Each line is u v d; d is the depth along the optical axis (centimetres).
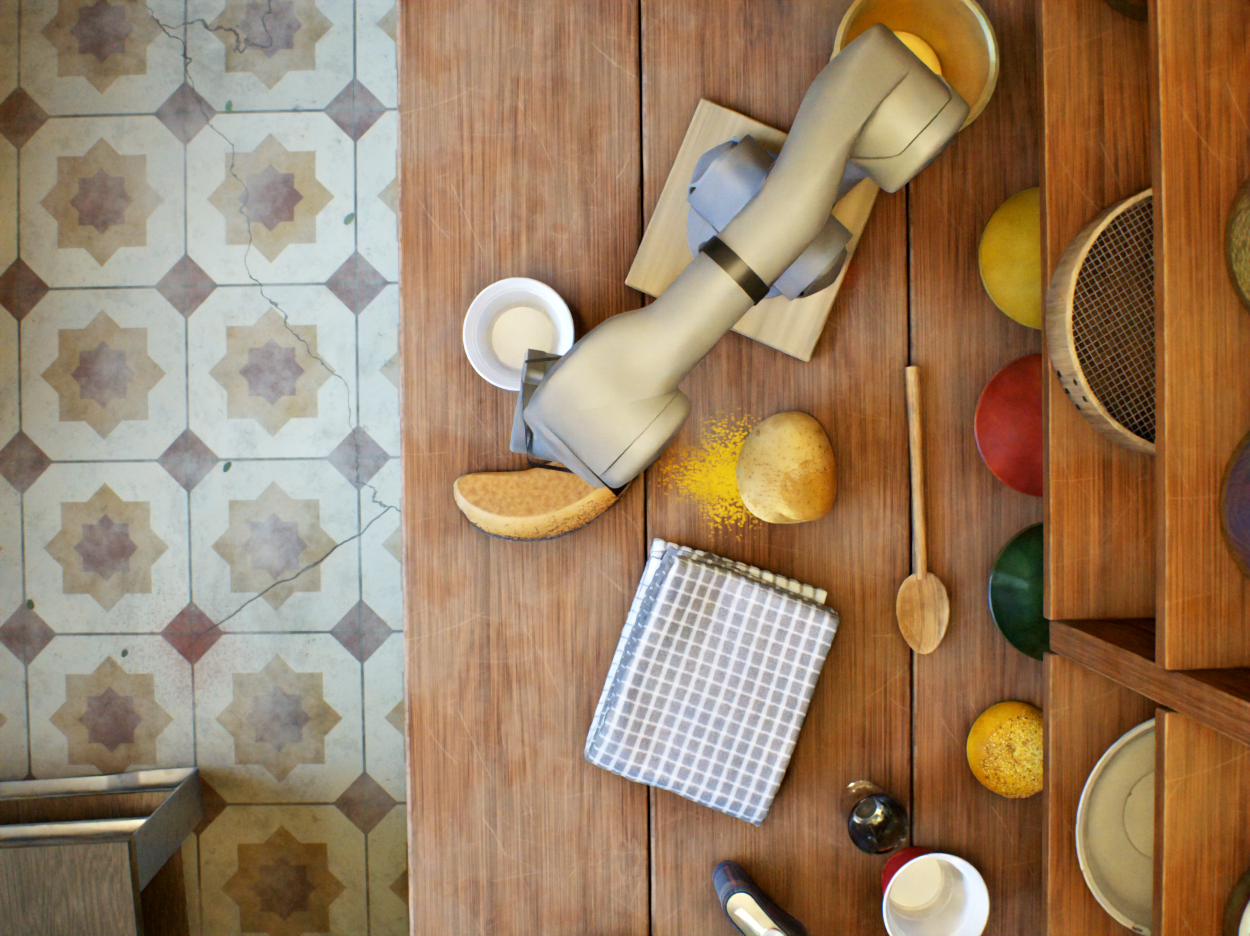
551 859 164.7
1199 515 104.3
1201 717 99.7
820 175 112.0
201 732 247.1
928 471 165.1
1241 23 103.8
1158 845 105.5
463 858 164.4
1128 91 128.8
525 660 164.2
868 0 152.8
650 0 163.3
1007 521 165.5
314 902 248.1
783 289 151.9
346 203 246.2
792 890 165.5
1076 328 127.5
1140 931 125.2
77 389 245.5
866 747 165.5
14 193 244.6
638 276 162.7
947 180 164.6
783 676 158.7
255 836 247.6
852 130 112.8
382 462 247.1
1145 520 129.5
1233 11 103.7
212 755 247.2
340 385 246.7
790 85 163.9
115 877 202.9
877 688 165.4
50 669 246.2
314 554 247.1
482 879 164.5
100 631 246.3
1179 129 103.8
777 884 165.5
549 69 163.2
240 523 246.6
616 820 164.8
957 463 165.2
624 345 114.1
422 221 163.1
